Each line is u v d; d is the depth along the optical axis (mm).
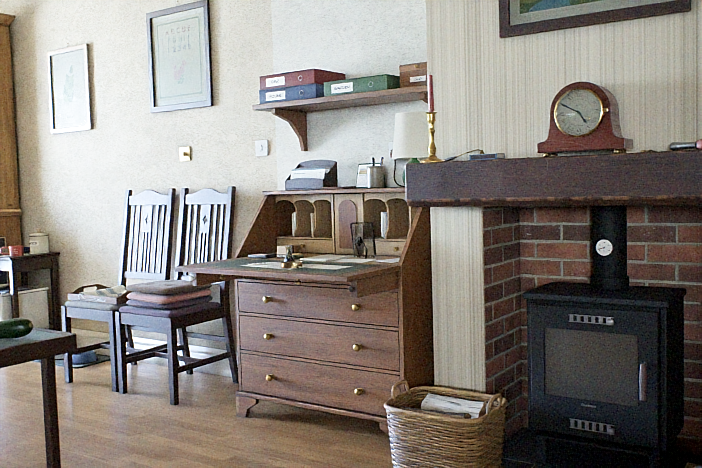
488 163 2632
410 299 3022
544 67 2675
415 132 3212
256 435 3233
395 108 3525
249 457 2972
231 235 4052
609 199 2405
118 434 3298
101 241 4863
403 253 2990
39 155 5194
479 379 2908
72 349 1920
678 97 2427
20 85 5269
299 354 3290
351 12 3629
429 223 3149
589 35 2576
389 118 3547
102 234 4852
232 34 4083
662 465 2746
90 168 4877
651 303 2506
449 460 2619
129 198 4542
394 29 3498
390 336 3010
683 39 2406
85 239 4960
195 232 4206
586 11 2566
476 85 2831
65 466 2929
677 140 2438
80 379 4289
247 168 4087
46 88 5094
